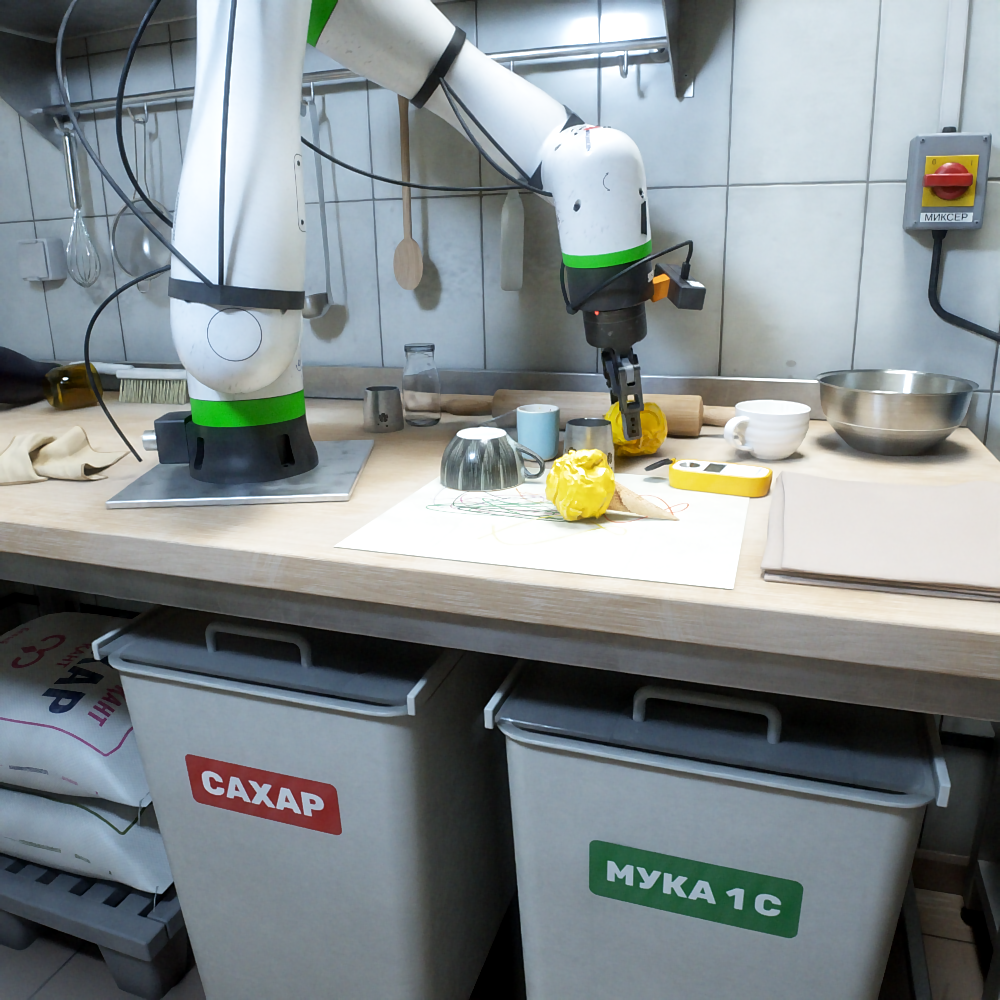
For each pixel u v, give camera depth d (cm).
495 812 115.5
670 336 132.6
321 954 96.6
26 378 150.5
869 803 67.0
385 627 75.4
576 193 88.3
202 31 70.3
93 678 133.6
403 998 94.8
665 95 122.8
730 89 119.7
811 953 73.6
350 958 95.1
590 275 92.5
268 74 70.8
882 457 103.7
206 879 98.8
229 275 72.9
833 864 69.9
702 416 114.9
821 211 120.4
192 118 72.6
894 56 111.7
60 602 191.8
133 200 148.3
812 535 72.8
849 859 69.2
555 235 134.1
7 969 130.1
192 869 99.1
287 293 76.2
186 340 75.0
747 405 107.5
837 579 65.3
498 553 73.6
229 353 74.6
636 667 68.2
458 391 144.7
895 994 123.0
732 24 117.2
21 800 130.2
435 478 98.4
